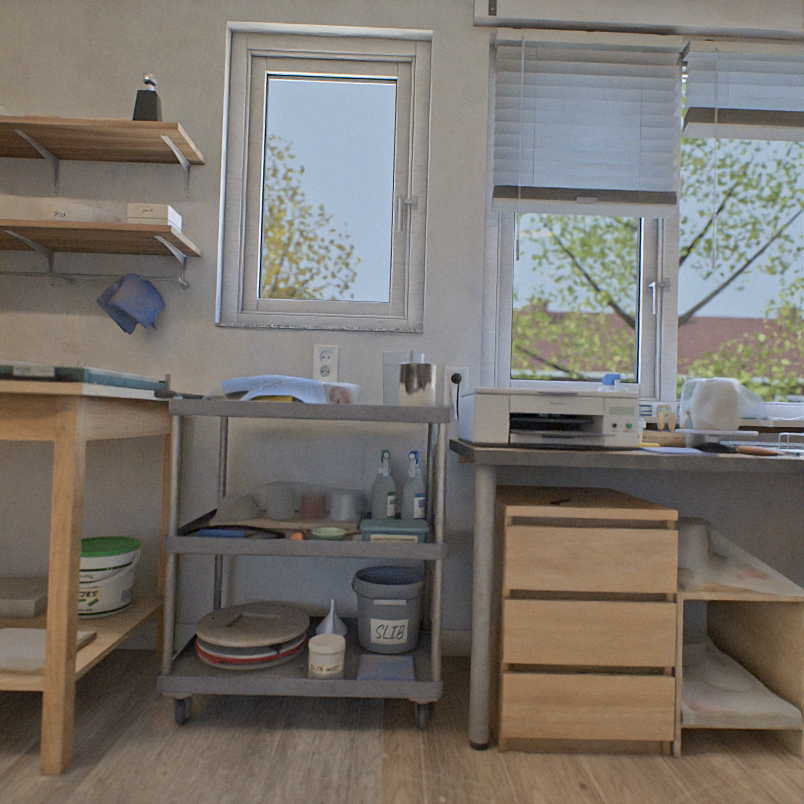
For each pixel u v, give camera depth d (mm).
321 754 1360
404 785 1253
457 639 1943
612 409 1478
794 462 1373
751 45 2011
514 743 1399
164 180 1976
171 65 1986
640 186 2014
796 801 1239
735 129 2016
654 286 2034
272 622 1678
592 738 1373
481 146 2001
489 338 2040
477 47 2009
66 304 1959
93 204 1969
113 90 1980
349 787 1242
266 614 1716
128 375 1585
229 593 1947
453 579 1963
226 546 1421
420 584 1671
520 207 1988
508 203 1974
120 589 1690
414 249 2043
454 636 1943
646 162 2018
